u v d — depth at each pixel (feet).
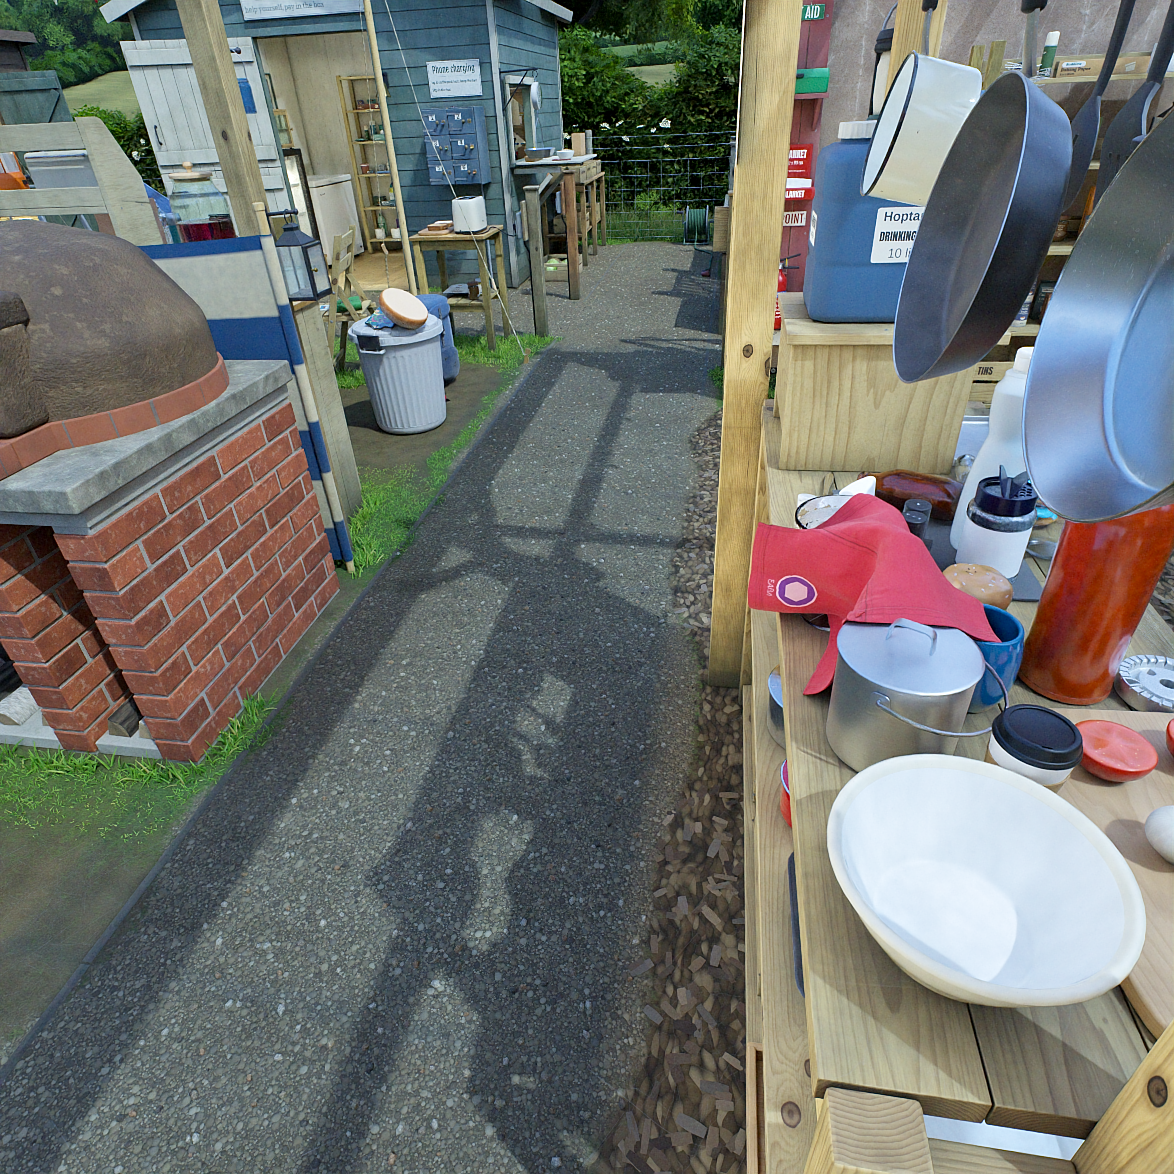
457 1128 3.966
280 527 7.286
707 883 5.142
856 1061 1.634
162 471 5.688
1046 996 1.461
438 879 5.261
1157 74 1.933
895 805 2.008
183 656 6.025
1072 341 1.404
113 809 5.932
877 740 2.211
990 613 2.515
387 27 19.419
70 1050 4.388
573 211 19.658
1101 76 2.241
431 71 19.769
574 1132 3.927
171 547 5.838
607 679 7.015
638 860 5.322
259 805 5.902
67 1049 4.394
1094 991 1.467
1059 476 1.327
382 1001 4.553
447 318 14.432
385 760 6.256
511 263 22.062
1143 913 1.599
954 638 2.244
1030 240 1.747
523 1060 4.236
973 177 2.250
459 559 9.020
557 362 15.826
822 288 3.830
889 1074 1.610
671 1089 4.079
